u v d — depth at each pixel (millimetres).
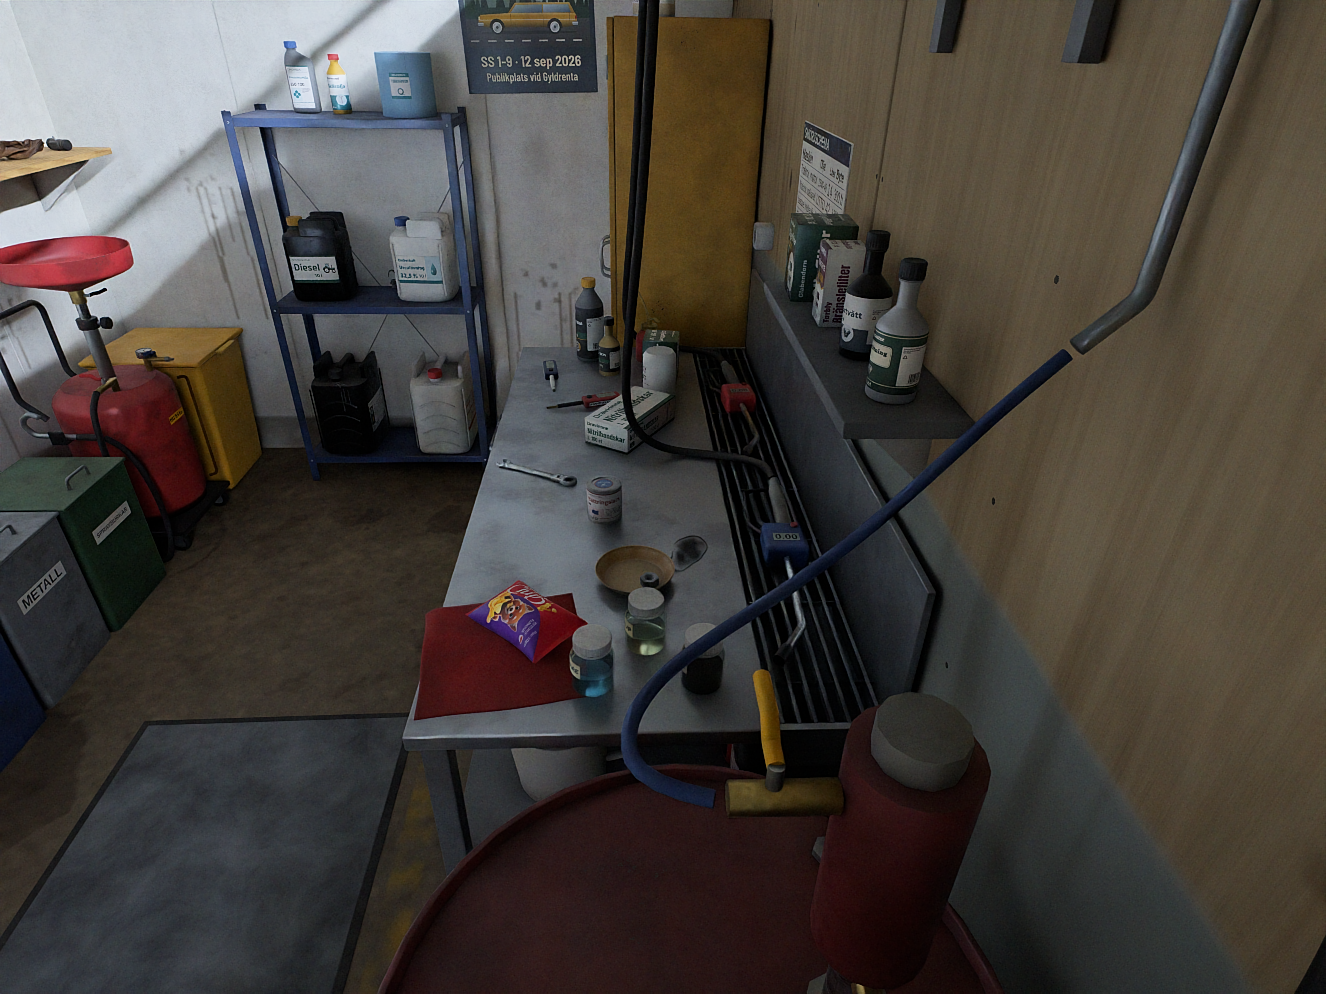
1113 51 656
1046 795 770
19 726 2182
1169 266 591
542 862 818
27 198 2874
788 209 1947
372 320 3461
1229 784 536
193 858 1909
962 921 757
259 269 3324
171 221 3208
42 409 2940
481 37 2913
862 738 505
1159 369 603
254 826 1988
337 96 2861
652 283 2478
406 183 3169
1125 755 647
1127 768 645
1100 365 677
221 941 1738
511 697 1174
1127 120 639
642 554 1481
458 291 3311
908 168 1128
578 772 1371
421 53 2749
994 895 881
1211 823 553
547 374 2222
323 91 2985
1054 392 750
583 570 1454
